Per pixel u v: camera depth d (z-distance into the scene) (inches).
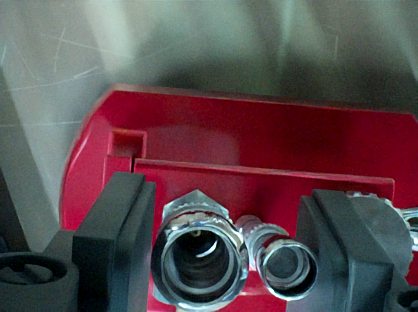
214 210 4.83
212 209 4.83
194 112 8.21
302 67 9.03
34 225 8.91
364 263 3.39
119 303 3.50
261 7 9.04
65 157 8.93
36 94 8.94
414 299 3.35
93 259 3.41
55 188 8.92
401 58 9.07
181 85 8.99
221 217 4.06
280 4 9.04
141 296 4.41
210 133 8.21
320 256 3.85
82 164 8.17
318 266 3.88
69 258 3.98
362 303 3.42
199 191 6.25
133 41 8.98
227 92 8.49
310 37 9.04
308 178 6.56
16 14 8.95
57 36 8.96
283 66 9.03
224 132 8.22
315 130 8.25
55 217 8.92
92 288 3.43
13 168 8.91
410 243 5.44
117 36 8.98
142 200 4.31
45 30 8.96
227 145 8.22
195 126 8.21
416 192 8.27
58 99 8.95
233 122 8.22
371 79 9.06
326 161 8.24
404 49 9.07
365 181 6.58
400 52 9.07
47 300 2.86
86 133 8.18
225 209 6.25
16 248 8.90
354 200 5.43
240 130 8.22
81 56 8.96
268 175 6.55
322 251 3.80
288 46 9.04
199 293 4.07
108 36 8.98
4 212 8.90
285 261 4.67
